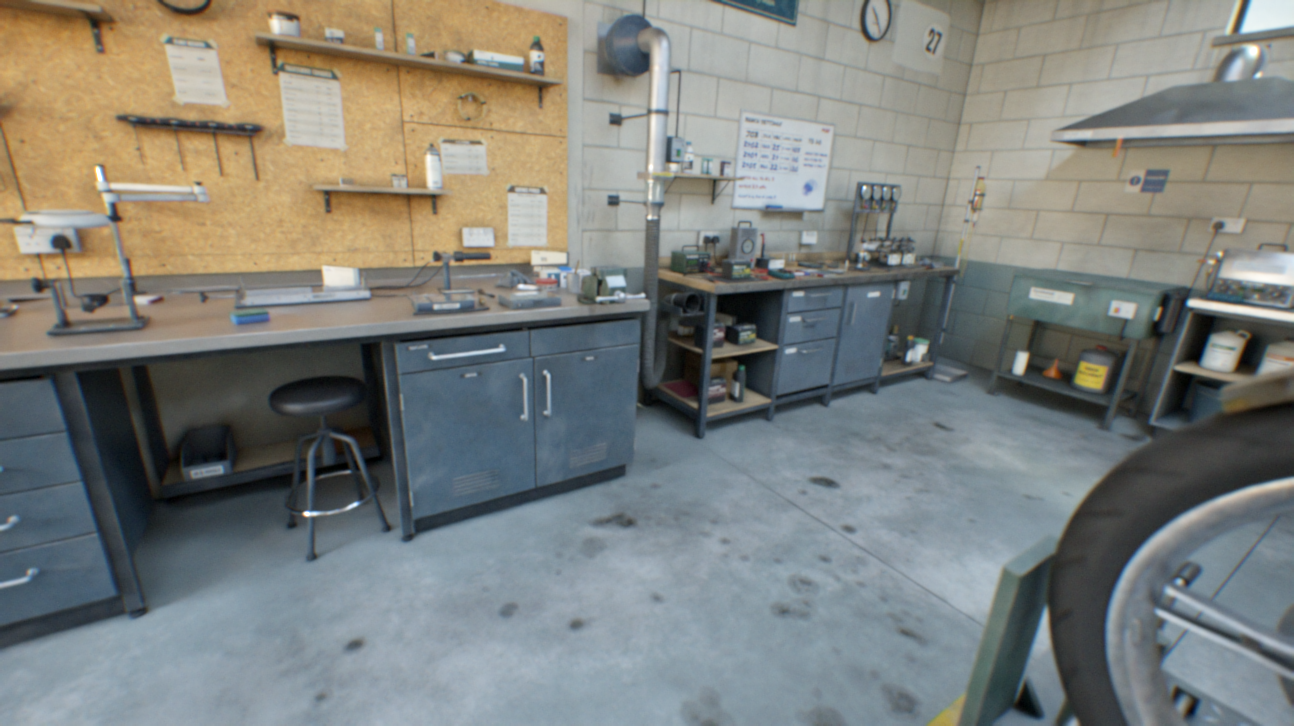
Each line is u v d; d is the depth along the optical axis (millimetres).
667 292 3513
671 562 2101
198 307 1901
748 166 3567
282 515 2272
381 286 2364
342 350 2574
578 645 1702
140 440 2256
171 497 2322
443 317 1928
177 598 1809
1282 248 3268
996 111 4452
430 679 1562
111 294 2027
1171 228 3664
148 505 2073
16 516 1486
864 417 3588
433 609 1816
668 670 1629
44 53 1805
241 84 2091
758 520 2399
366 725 1422
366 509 2341
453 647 1672
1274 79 3001
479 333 2340
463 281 2628
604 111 2945
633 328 2421
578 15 2731
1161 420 3461
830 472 2849
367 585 1908
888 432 3375
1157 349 3652
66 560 1570
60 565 1566
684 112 3214
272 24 2006
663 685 1579
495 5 2486
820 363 3567
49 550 1543
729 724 1472
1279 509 532
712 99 3292
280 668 1573
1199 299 3192
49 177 1889
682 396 3374
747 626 1809
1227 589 2102
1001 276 4580
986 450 3193
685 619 1825
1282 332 3299
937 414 3700
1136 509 605
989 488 2766
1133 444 3374
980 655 755
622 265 3274
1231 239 3439
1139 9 3657
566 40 2698
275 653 1621
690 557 2135
